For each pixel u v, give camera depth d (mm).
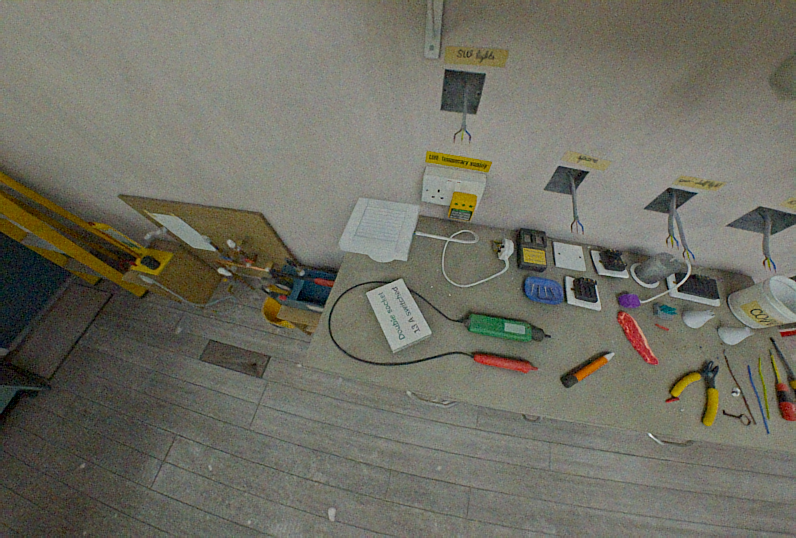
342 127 508
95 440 1143
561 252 638
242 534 983
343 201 730
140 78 468
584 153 446
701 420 443
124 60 436
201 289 1486
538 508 1036
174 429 1187
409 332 504
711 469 1076
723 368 492
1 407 1058
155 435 1168
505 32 315
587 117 389
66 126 632
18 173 946
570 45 311
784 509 970
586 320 554
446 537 990
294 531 996
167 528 979
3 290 1308
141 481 1065
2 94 554
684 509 1003
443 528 1007
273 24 355
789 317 461
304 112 490
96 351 1378
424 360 510
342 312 567
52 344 1382
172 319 1490
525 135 444
